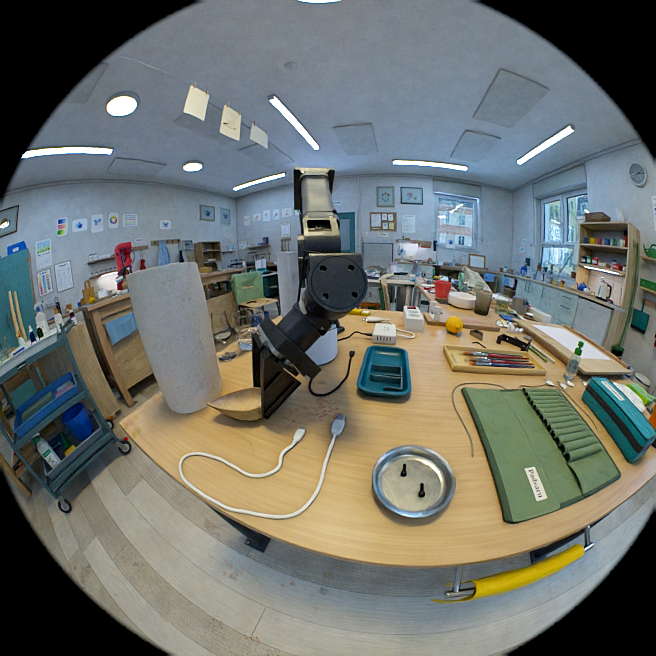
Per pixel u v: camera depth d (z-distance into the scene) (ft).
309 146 8.186
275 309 12.630
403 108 4.627
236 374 1.255
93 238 4.910
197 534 1.509
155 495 1.820
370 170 11.606
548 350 1.391
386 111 4.995
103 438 1.845
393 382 1.135
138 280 0.588
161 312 0.681
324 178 1.066
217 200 13.350
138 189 6.581
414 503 0.487
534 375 1.066
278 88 3.472
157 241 9.202
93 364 2.535
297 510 0.493
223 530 1.693
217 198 13.279
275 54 1.856
